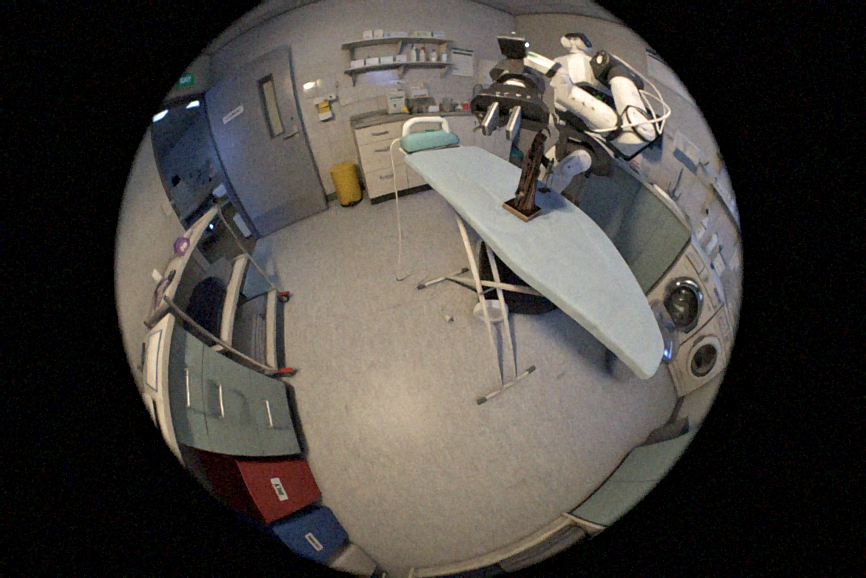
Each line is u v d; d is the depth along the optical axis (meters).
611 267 0.296
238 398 0.398
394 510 0.426
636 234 0.978
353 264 1.491
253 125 0.980
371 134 1.422
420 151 0.723
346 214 1.959
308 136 1.524
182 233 0.547
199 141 2.248
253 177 1.345
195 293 0.505
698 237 0.388
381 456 0.663
